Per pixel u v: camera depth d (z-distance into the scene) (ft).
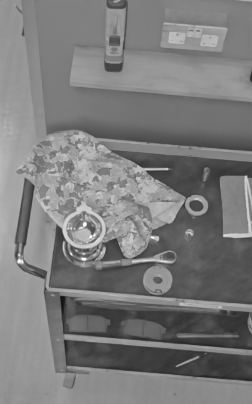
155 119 7.100
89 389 8.335
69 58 6.386
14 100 10.013
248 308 5.899
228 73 6.148
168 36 5.814
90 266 6.070
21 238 5.932
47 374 8.389
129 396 8.320
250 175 6.517
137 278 6.042
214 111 6.914
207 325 7.092
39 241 9.111
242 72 6.159
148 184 6.424
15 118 9.886
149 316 7.107
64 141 6.431
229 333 6.999
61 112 7.113
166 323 7.083
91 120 7.195
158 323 7.059
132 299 5.913
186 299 5.846
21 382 8.337
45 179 6.257
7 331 8.590
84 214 5.922
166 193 6.393
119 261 6.030
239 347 7.010
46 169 6.300
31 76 6.637
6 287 8.828
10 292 8.802
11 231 9.154
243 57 6.205
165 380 8.417
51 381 8.356
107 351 8.028
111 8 5.437
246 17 5.782
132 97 6.816
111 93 6.785
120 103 6.912
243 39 6.009
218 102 6.786
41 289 8.836
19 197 9.367
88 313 7.093
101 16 5.893
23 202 6.078
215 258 6.150
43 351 8.504
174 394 8.352
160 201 6.343
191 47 5.909
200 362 8.019
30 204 6.088
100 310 7.112
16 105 9.978
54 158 6.368
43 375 8.382
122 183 6.362
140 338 7.007
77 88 6.756
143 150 6.553
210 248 6.189
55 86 6.754
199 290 6.019
